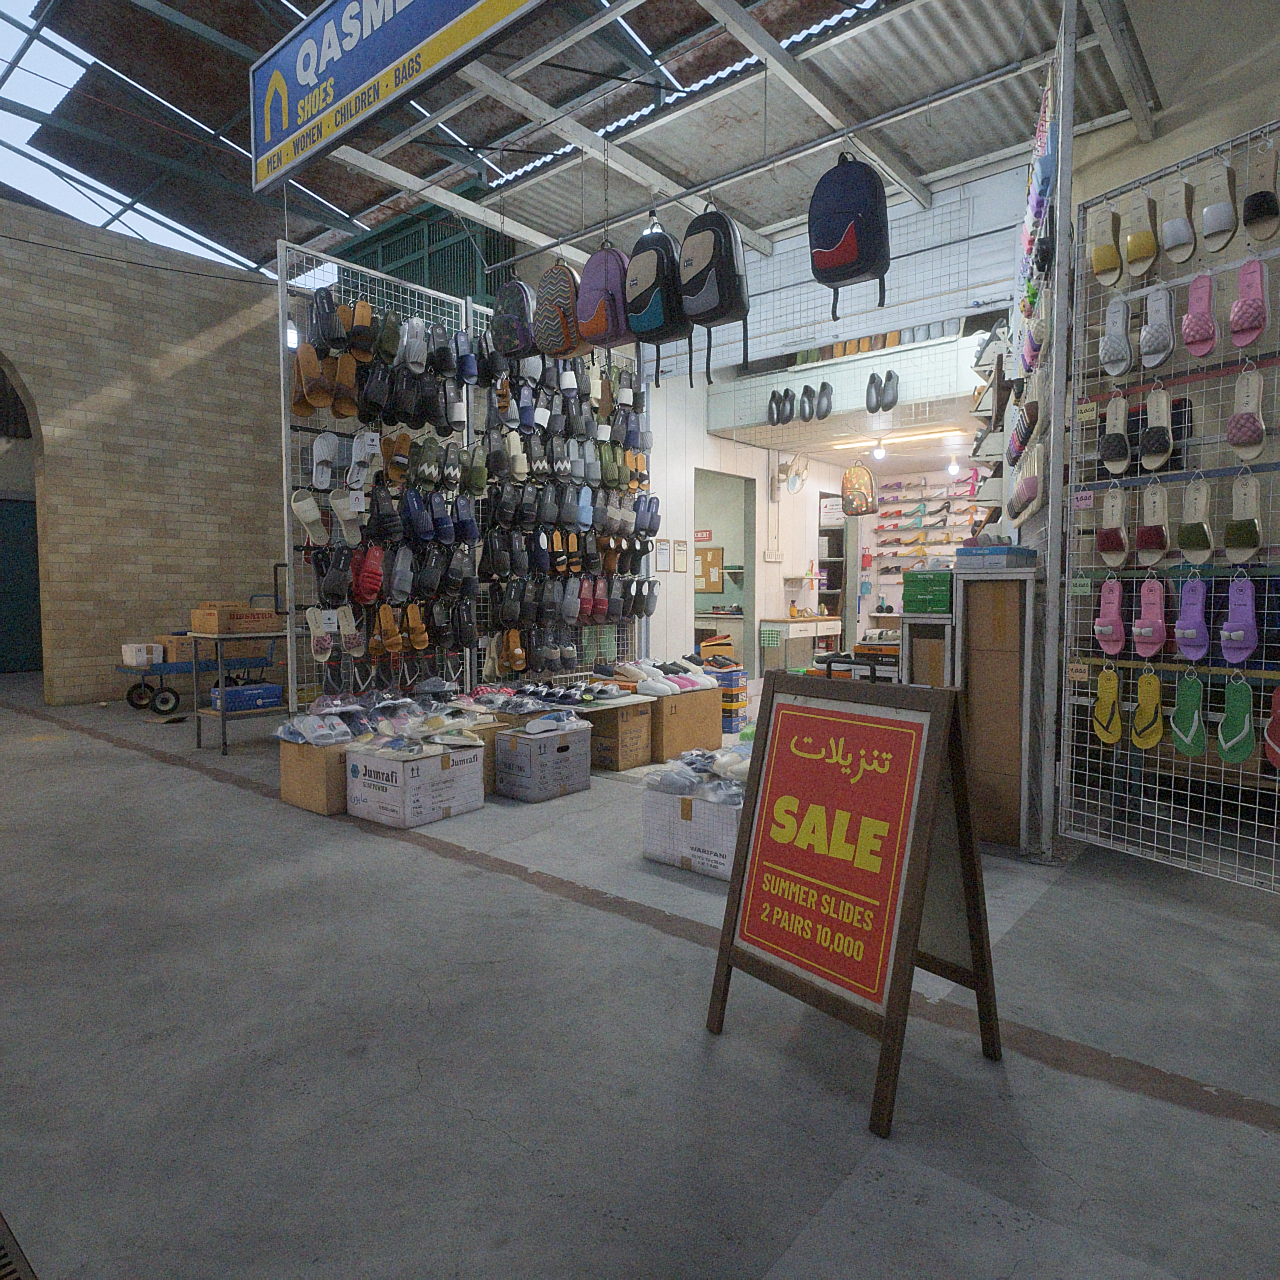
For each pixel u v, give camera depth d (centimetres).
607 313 387.1
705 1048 186.8
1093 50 353.8
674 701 495.4
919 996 210.5
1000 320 465.0
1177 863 272.7
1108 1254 128.7
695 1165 148.9
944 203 467.3
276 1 586.4
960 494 878.5
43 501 725.5
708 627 844.5
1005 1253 128.9
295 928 252.9
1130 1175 146.3
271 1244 131.0
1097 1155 151.4
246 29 616.3
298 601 899.2
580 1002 207.6
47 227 713.6
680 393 662.9
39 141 786.7
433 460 448.6
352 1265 126.9
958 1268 126.0
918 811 162.9
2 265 690.7
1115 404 281.1
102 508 753.2
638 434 581.6
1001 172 447.7
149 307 776.7
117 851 327.3
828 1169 147.8
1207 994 211.5
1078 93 386.9
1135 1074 176.7
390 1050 186.0
